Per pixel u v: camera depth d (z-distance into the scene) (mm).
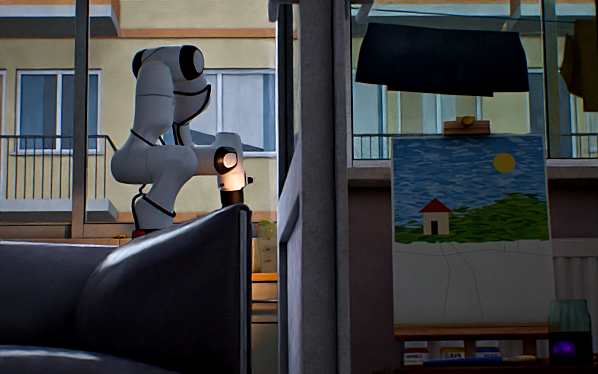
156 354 2183
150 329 2191
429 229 2523
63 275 2556
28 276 2513
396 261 2503
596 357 2524
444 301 2464
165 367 2175
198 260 2140
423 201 2547
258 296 4198
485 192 2544
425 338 2440
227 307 2096
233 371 2087
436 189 2554
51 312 2492
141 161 3742
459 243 2507
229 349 2089
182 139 4140
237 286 2102
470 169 2565
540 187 2538
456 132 2578
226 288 2101
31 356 2048
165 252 2217
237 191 4224
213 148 4129
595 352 2769
